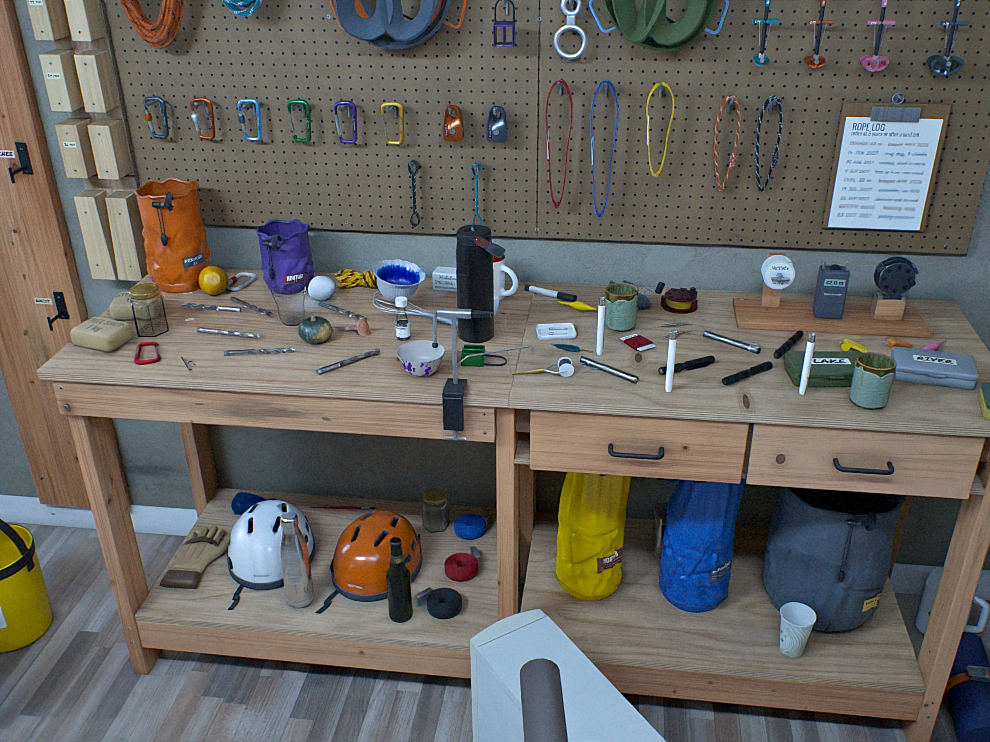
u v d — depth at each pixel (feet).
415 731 7.464
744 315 7.046
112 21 7.178
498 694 6.493
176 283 7.567
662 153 7.111
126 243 7.864
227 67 7.231
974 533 6.263
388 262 7.225
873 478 6.093
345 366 6.525
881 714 7.150
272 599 7.840
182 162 7.649
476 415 6.258
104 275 8.037
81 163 7.537
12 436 9.349
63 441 9.133
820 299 6.917
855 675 7.070
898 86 6.671
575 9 6.608
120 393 6.552
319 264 8.012
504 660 6.523
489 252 6.475
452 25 6.729
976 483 6.164
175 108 7.440
